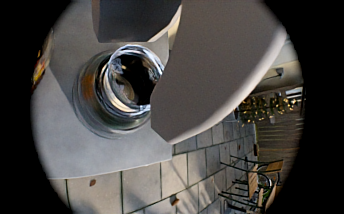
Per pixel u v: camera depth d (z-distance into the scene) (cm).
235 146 237.9
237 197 223.2
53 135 11.7
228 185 202.7
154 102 5.6
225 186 195.4
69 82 13.5
